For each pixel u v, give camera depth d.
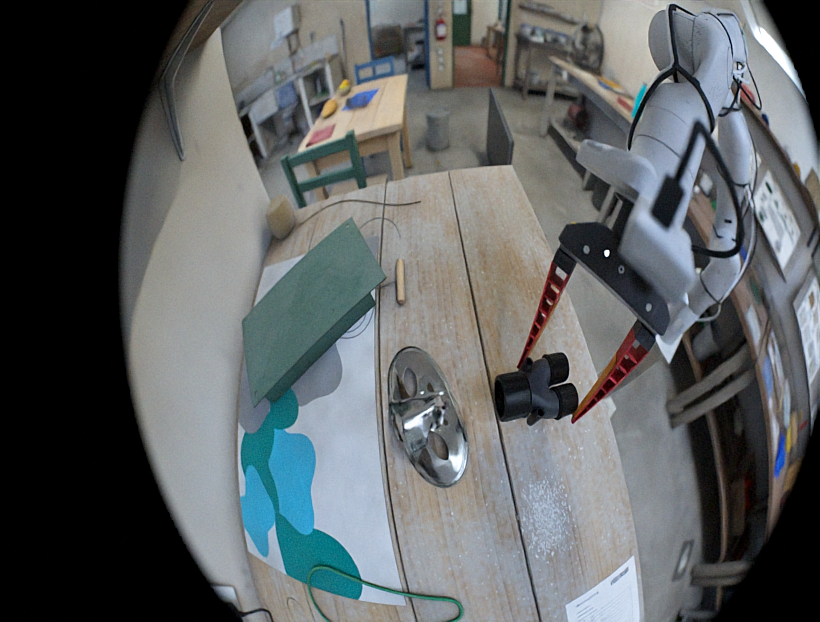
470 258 0.416
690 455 0.841
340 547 0.168
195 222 0.157
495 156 1.719
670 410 1.003
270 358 0.256
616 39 1.502
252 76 1.802
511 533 0.207
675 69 0.102
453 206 0.484
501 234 0.450
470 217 0.469
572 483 0.237
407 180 0.528
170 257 0.092
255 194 0.355
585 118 2.258
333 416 0.263
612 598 0.126
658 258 0.071
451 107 2.939
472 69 4.225
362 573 0.155
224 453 0.150
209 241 0.201
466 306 0.368
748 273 0.625
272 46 1.718
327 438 0.245
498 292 0.384
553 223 1.809
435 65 3.104
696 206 0.827
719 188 0.268
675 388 1.109
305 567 0.129
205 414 0.132
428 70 3.220
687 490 0.717
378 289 0.377
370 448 0.250
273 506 0.163
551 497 0.230
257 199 0.365
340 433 0.253
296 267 0.346
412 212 0.471
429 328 0.346
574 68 1.711
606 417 0.281
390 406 0.276
